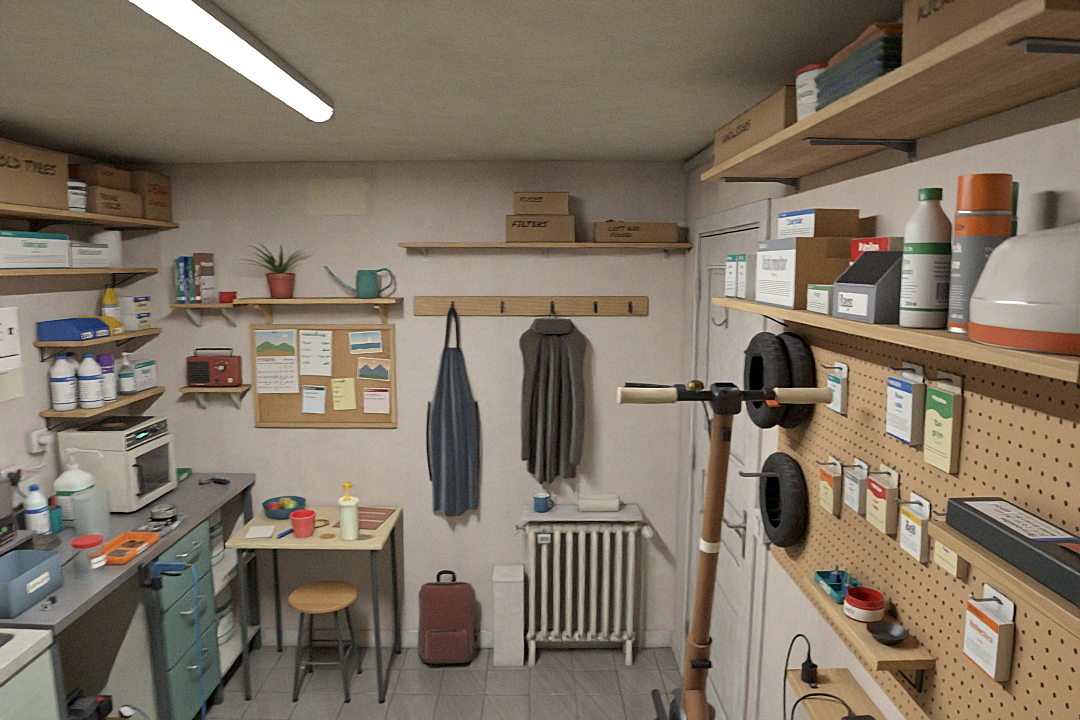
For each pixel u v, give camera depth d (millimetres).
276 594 3472
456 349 3360
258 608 3525
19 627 1943
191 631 2788
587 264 3346
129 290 3350
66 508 2669
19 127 2357
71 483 2660
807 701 1456
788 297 1420
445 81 1867
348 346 3379
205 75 1773
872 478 1406
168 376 3404
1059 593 776
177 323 3371
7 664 1734
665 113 2254
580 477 3477
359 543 2997
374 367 3389
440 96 2035
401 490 3481
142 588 2567
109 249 3008
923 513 1249
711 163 2841
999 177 860
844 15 1340
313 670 3357
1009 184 865
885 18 1349
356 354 3384
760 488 1999
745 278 1793
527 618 3570
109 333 2943
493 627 3575
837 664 1633
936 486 1216
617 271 3351
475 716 3020
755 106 1600
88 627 2586
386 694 3173
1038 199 971
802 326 1850
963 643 1125
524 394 3289
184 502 3001
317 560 3526
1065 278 676
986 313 759
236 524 3500
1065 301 670
